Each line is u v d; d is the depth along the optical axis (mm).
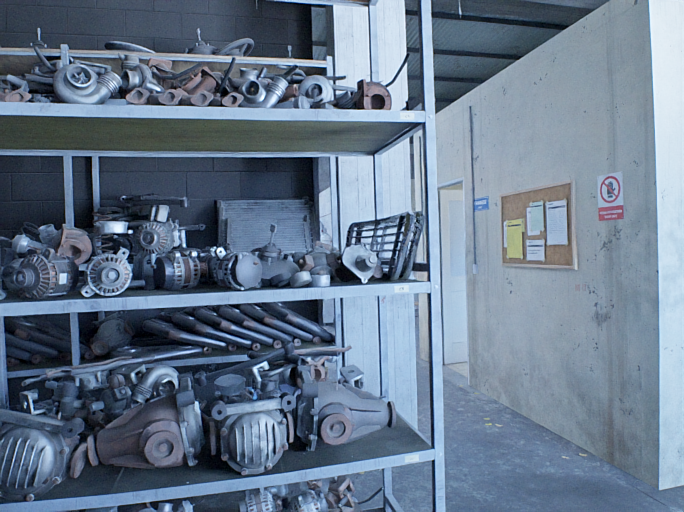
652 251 2576
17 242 1693
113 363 1875
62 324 3391
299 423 1638
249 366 1933
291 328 3142
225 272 1527
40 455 1339
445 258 5510
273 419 1536
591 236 3023
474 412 3927
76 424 1368
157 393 1846
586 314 3091
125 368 1879
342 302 3175
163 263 1613
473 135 4437
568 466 2905
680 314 2579
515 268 3861
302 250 3266
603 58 2854
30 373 2740
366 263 1629
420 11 1620
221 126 1625
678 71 2559
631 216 2707
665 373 2561
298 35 3749
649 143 2565
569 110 3170
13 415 1349
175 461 1499
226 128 1654
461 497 2603
